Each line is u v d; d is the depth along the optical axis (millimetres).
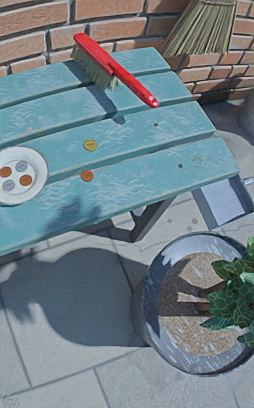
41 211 465
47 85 553
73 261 890
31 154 482
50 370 789
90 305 850
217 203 960
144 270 886
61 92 567
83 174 486
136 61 586
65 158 497
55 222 460
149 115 534
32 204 469
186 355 537
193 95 1022
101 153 502
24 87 550
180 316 563
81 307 848
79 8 543
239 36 743
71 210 467
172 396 768
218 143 520
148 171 493
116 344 816
